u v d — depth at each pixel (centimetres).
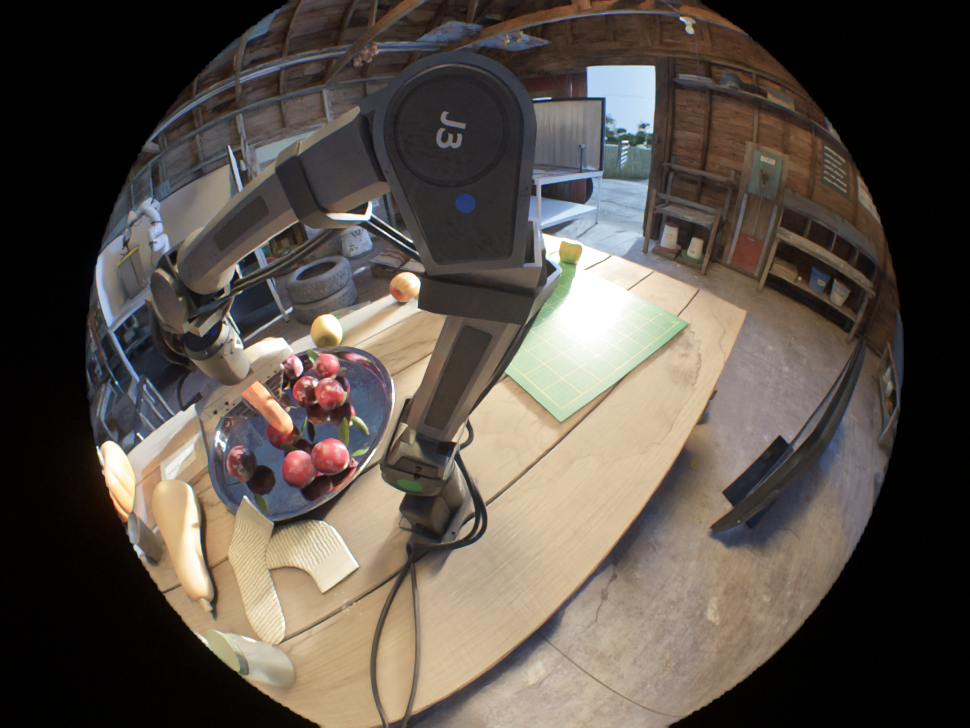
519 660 66.4
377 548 32.8
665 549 89.5
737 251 253.1
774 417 125.1
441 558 32.0
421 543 33.6
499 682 60.5
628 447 42.3
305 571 29.4
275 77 203.1
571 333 64.0
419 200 10.6
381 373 54.1
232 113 201.7
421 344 64.8
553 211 346.3
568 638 70.8
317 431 47.3
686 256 268.6
